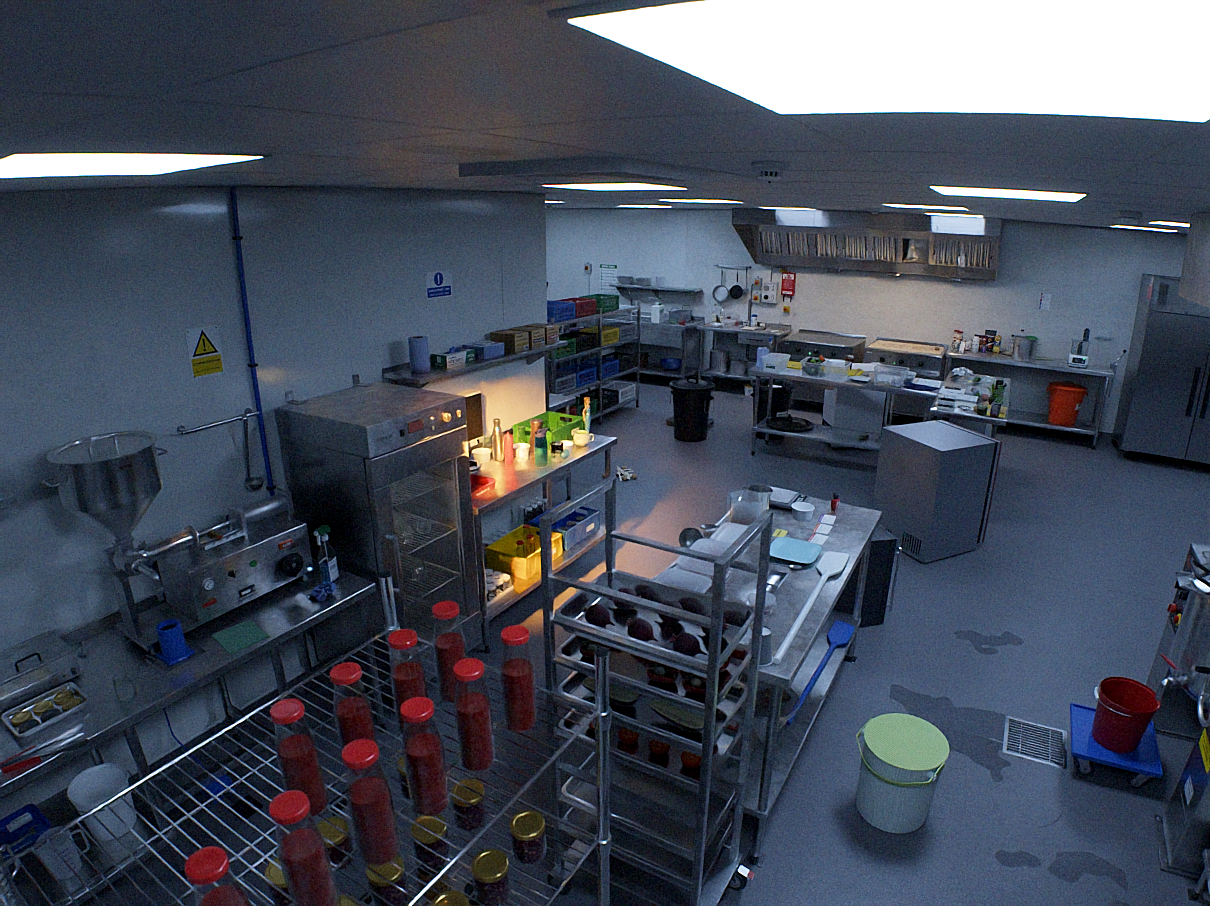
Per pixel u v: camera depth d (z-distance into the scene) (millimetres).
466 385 4266
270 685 3323
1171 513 5782
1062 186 2084
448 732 3244
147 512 2666
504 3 499
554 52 666
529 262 4596
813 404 9218
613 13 508
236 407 2956
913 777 2559
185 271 2645
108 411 2467
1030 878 2417
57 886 1999
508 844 2633
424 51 649
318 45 604
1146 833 2561
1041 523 5598
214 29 522
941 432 5056
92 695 2165
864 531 3330
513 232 4400
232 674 3122
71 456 2171
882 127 1118
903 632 4091
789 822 2750
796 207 7271
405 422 2994
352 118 1065
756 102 902
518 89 865
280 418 3097
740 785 2302
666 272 10190
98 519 2193
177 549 2521
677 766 2075
